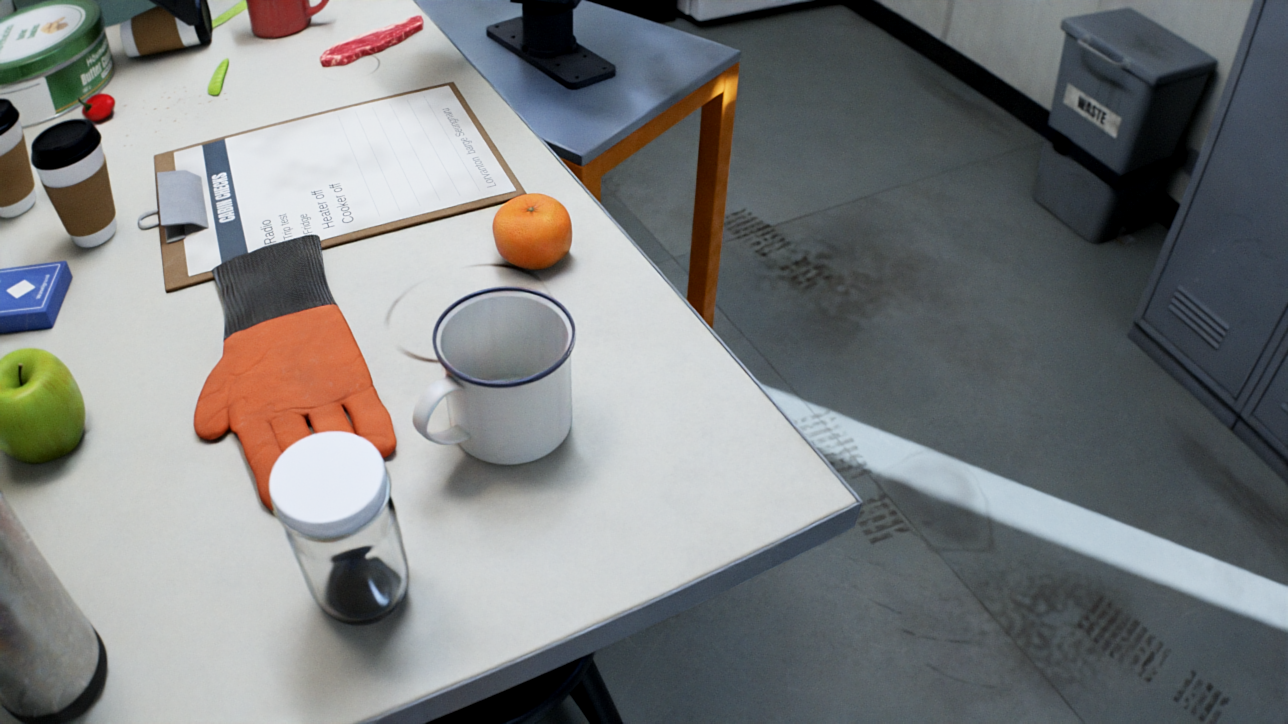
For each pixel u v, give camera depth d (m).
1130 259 2.028
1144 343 1.797
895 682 1.294
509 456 0.620
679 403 0.673
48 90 0.937
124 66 1.048
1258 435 1.587
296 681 0.507
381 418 0.637
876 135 2.358
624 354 0.707
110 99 0.947
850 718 1.254
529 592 0.559
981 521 1.502
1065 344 1.815
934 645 1.337
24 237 0.801
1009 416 1.672
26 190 0.817
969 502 1.531
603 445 0.644
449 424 0.653
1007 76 2.451
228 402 0.648
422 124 0.927
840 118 2.411
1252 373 1.557
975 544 1.469
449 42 1.071
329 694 0.503
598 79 1.148
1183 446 1.619
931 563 1.444
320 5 1.087
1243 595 1.376
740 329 1.824
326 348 0.684
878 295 1.906
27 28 0.971
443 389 0.577
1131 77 1.781
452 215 0.824
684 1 2.735
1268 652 1.293
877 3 2.801
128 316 0.724
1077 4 2.152
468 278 0.765
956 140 2.361
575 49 1.193
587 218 0.826
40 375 0.584
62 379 0.597
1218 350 1.618
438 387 0.578
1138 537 1.472
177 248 0.782
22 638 0.421
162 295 0.744
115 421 0.642
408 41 1.073
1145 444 1.623
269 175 0.861
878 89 2.537
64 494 0.592
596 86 1.143
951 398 1.703
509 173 0.867
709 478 0.625
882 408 1.683
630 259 0.787
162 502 0.593
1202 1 1.827
